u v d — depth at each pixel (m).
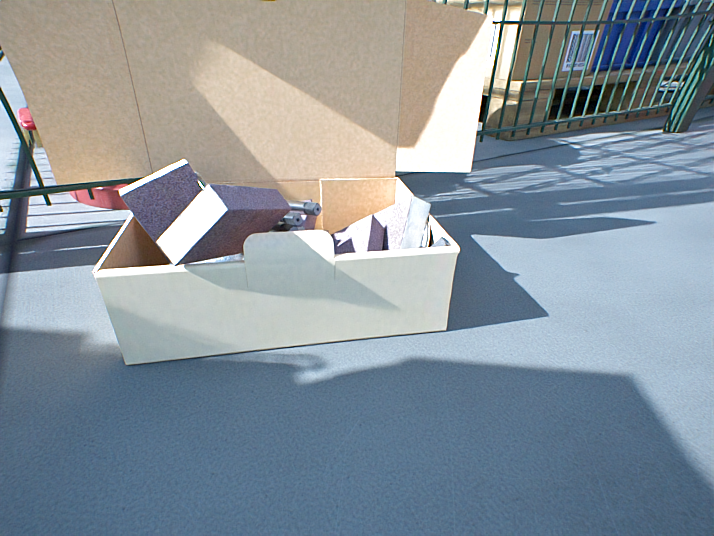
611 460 0.308
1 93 0.496
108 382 0.364
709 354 0.412
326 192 0.542
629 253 0.590
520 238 0.626
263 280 0.360
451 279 0.397
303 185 0.535
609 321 0.453
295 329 0.394
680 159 1.010
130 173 0.486
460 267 0.548
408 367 0.385
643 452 0.315
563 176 0.886
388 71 0.492
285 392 0.356
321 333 0.402
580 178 0.877
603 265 0.559
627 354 0.408
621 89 1.359
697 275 0.541
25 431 0.321
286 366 0.383
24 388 0.357
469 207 0.730
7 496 0.281
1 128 1.125
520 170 0.919
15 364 0.381
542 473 0.298
